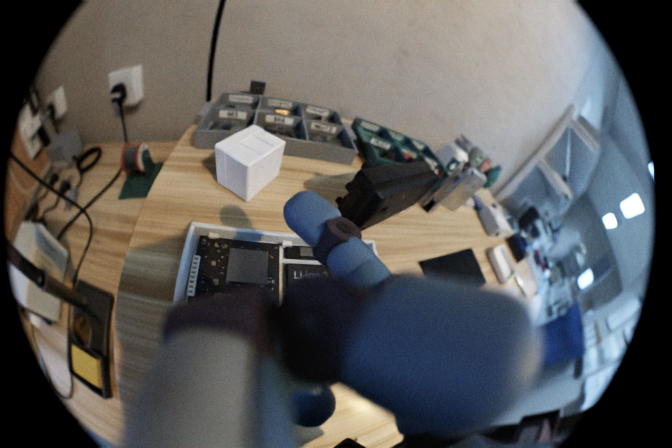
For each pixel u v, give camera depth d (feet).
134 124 0.826
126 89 0.534
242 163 0.435
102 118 0.602
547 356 1.713
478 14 0.508
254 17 0.602
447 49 0.828
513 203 3.252
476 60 0.853
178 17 0.410
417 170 0.653
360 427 0.255
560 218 10.091
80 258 0.335
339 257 0.219
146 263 0.317
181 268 0.315
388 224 0.710
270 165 0.546
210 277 0.358
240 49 0.747
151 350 0.211
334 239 0.229
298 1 0.571
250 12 0.568
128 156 0.586
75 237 0.348
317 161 0.789
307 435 0.219
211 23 0.543
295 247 0.491
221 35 0.632
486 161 1.344
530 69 0.734
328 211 0.253
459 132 1.492
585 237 6.438
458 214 1.016
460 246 0.822
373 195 0.479
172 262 0.354
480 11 0.478
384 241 0.649
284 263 0.464
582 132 0.764
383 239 0.653
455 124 1.411
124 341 0.180
